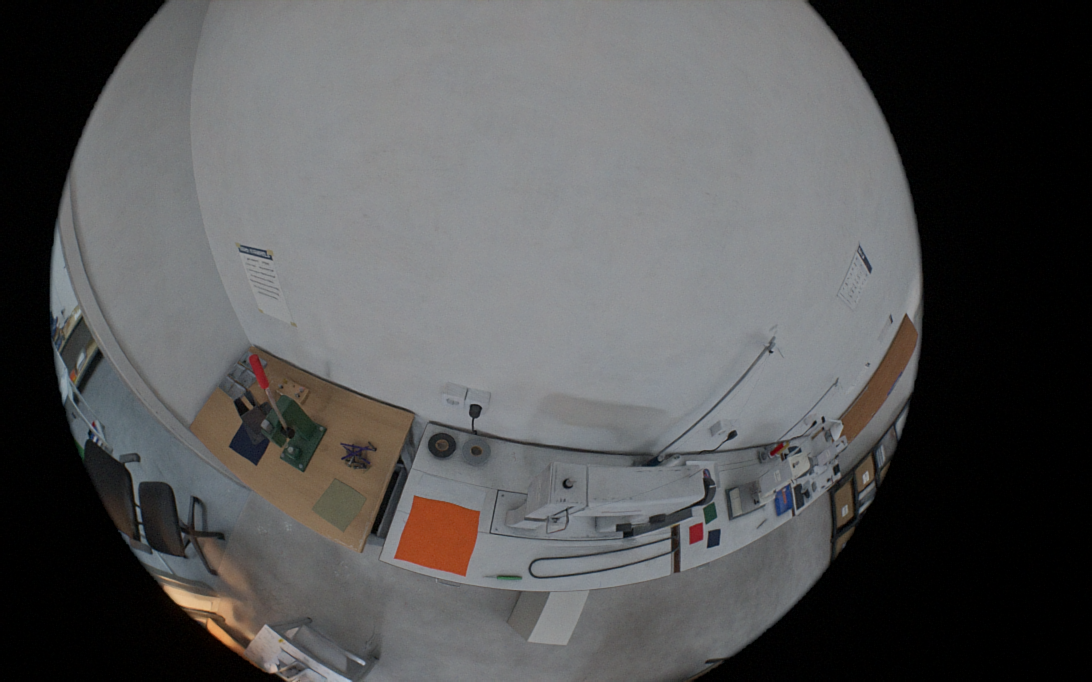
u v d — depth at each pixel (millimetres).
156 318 449
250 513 813
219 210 582
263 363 924
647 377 642
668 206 399
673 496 390
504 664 386
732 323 494
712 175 342
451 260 550
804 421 675
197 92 322
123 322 279
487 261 536
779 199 306
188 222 552
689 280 467
